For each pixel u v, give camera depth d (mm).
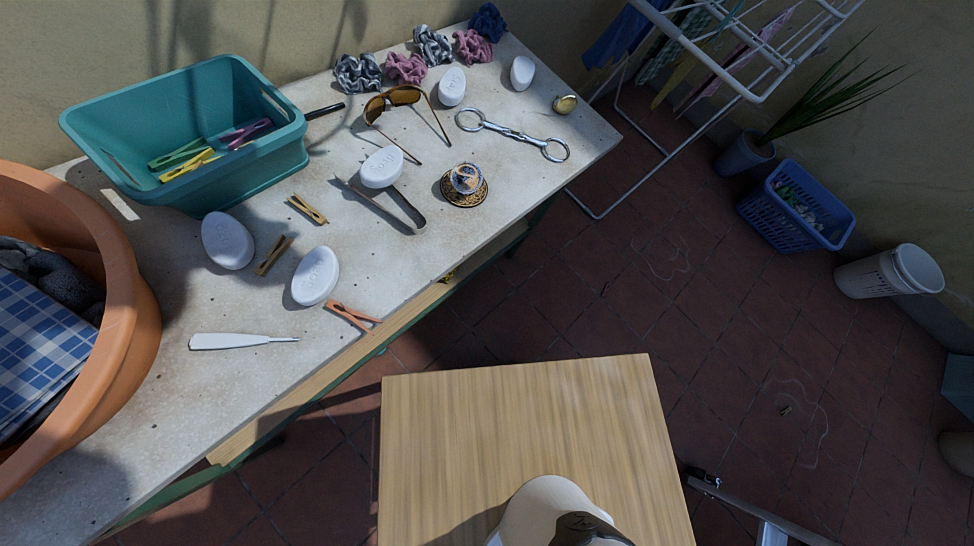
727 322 1571
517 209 573
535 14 901
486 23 711
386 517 375
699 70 1876
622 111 1931
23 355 297
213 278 425
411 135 579
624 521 430
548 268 1455
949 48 1249
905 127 1452
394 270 483
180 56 441
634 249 1604
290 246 462
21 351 298
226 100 472
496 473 417
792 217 1648
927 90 1346
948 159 1420
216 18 436
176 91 423
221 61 437
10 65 348
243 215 463
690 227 1745
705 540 1190
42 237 377
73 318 318
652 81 2098
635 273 1553
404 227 509
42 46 353
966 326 1730
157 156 456
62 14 346
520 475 422
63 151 434
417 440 410
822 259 1891
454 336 1252
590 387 486
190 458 356
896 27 1305
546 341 1329
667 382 1385
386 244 495
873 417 1563
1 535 306
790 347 1603
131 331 286
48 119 401
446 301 1295
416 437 411
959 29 1209
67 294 330
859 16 1353
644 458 466
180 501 914
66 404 254
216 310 413
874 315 1819
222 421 374
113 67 404
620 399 490
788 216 1660
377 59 626
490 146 611
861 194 1703
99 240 300
